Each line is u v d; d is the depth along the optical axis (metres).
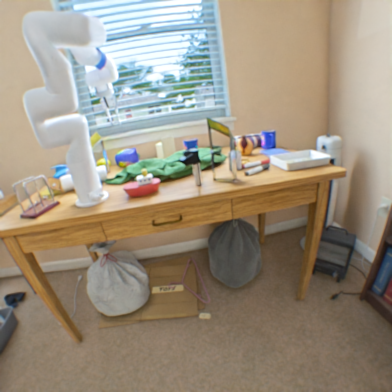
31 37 0.423
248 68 1.194
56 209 0.717
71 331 0.902
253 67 1.194
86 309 1.165
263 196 0.751
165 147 1.150
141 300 1.097
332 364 0.718
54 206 0.738
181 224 0.745
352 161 1.241
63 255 1.507
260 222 1.487
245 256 1.138
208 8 1.116
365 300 0.941
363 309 0.901
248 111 1.298
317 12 1.097
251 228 1.193
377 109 0.976
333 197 1.210
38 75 1.039
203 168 0.894
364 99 1.041
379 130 0.992
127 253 1.237
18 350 0.925
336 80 1.209
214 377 0.756
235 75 1.202
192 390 0.719
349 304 0.945
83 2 0.941
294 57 1.192
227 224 1.179
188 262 1.468
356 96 1.090
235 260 1.111
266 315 1.003
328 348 0.776
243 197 0.741
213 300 1.156
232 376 0.750
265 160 0.877
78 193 0.696
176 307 1.124
